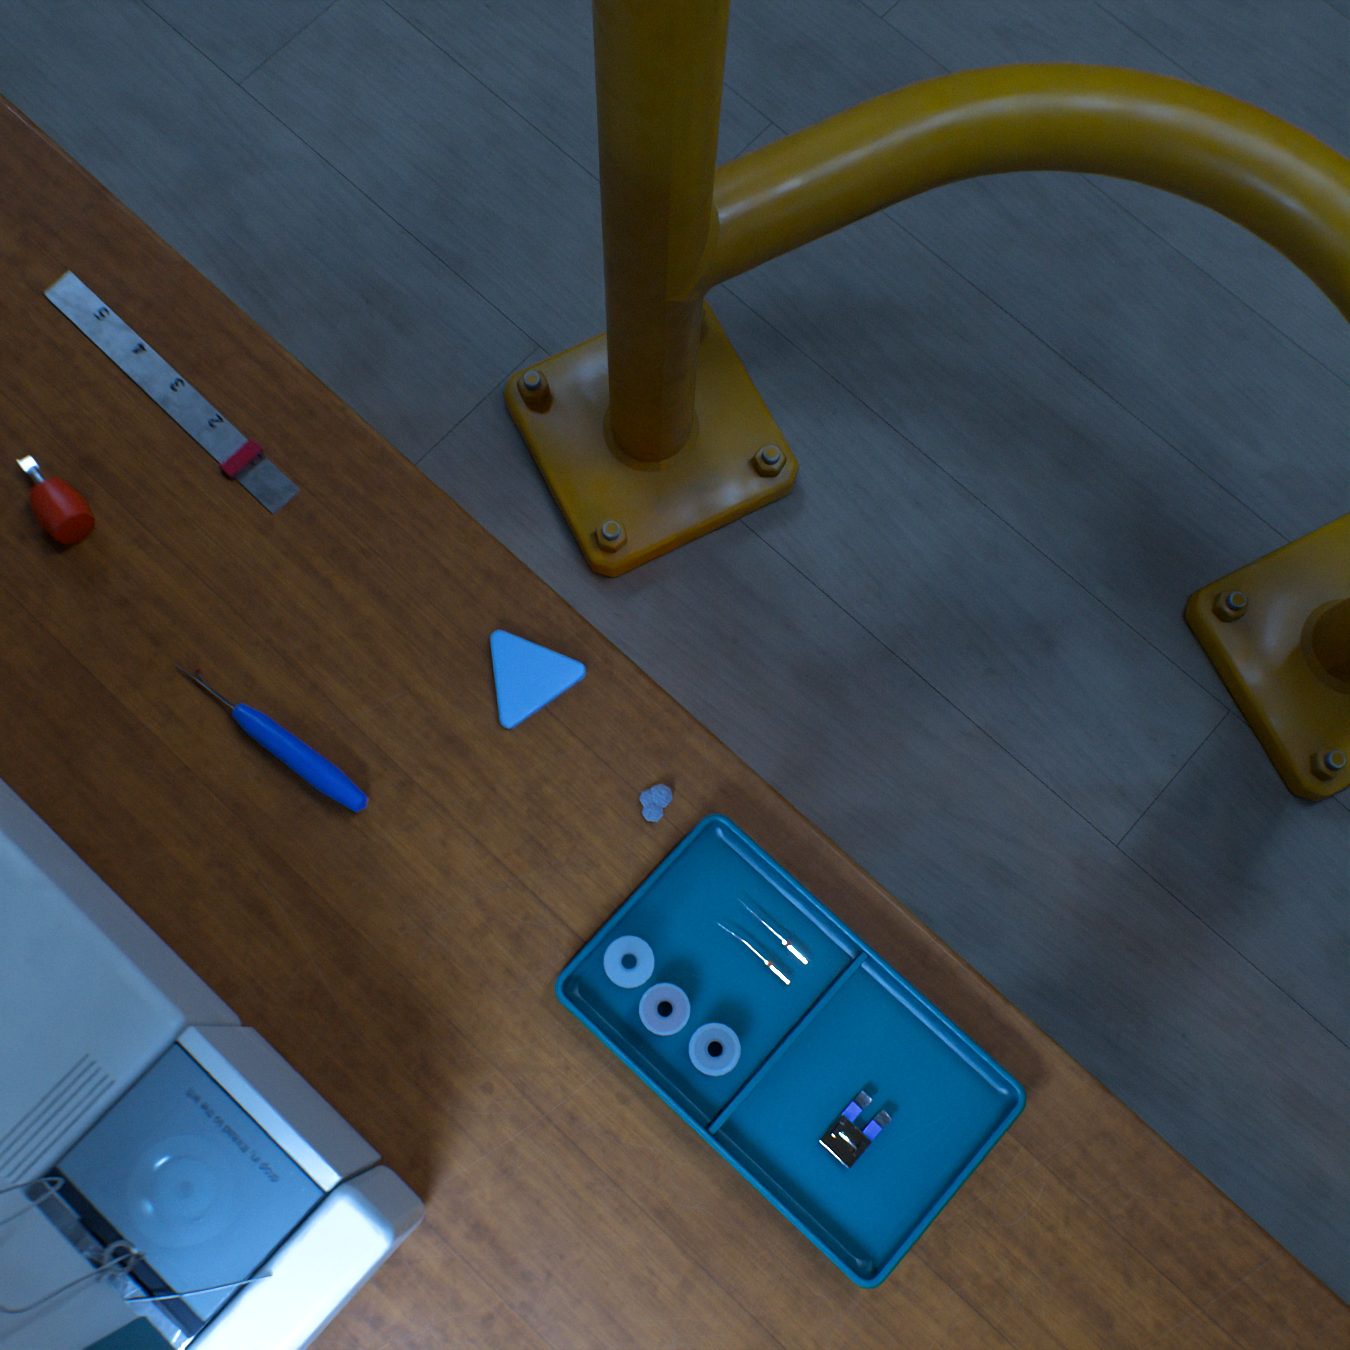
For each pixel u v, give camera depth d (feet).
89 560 2.038
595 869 1.953
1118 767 4.527
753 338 4.849
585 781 1.982
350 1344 1.801
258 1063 1.728
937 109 3.566
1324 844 4.486
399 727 1.993
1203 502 4.751
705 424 4.650
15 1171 1.578
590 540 4.549
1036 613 4.642
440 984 1.910
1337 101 5.137
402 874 1.944
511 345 4.817
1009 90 3.582
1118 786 4.512
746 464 4.622
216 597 2.030
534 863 1.953
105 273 2.146
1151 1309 1.838
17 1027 1.614
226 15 5.094
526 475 4.707
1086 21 5.188
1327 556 4.603
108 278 2.144
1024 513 4.724
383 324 4.823
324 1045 1.887
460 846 1.955
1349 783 4.443
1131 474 4.768
